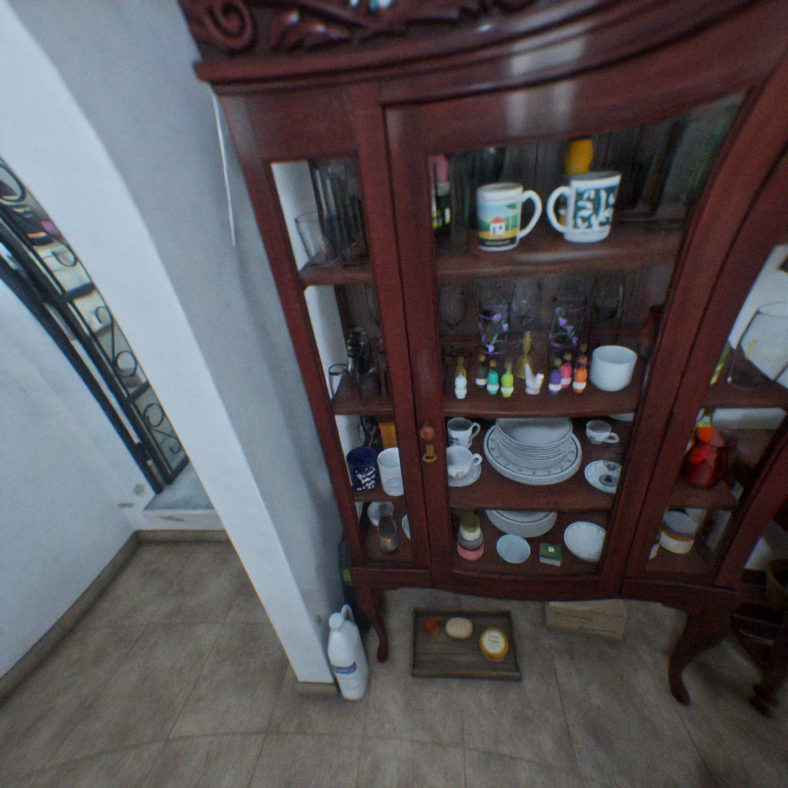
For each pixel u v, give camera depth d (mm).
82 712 1575
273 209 691
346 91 596
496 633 1521
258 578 1130
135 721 1516
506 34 525
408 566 1208
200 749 1423
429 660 1506
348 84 591
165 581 1894
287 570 1096
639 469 911
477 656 1501
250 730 1428
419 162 625
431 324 766
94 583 1864
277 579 1124
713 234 647
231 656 1605
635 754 1318
